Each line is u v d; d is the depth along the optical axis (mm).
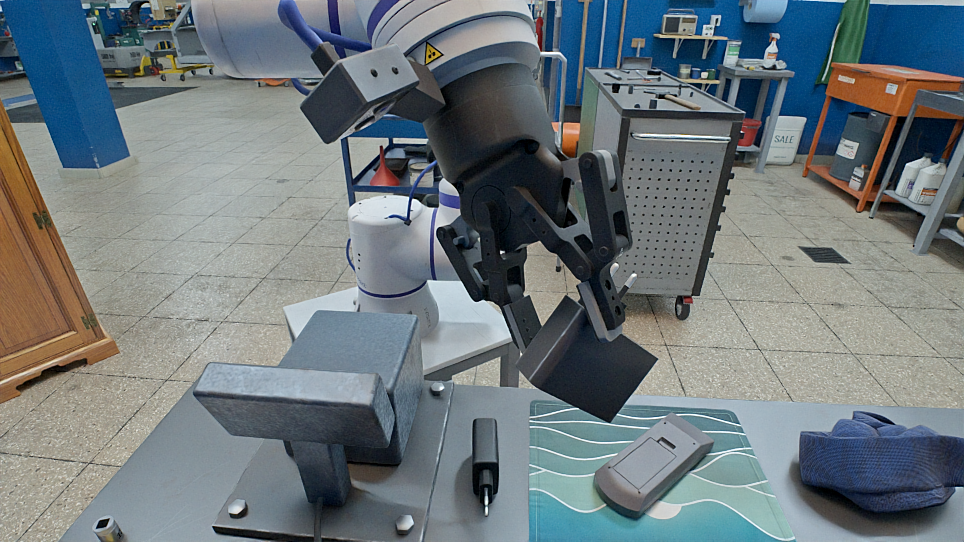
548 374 292
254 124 5838
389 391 495
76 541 472
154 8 14437
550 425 619
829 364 1948
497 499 527
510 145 267
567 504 519
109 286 2453
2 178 1543
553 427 616
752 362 1960
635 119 1779
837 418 630
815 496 527
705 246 1997
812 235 3074
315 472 478
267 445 573
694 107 1811
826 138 4437
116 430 1613
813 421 626
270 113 6436
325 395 397
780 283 2529
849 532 488
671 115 1756
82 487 1413
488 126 265
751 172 4254
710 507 515
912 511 508
